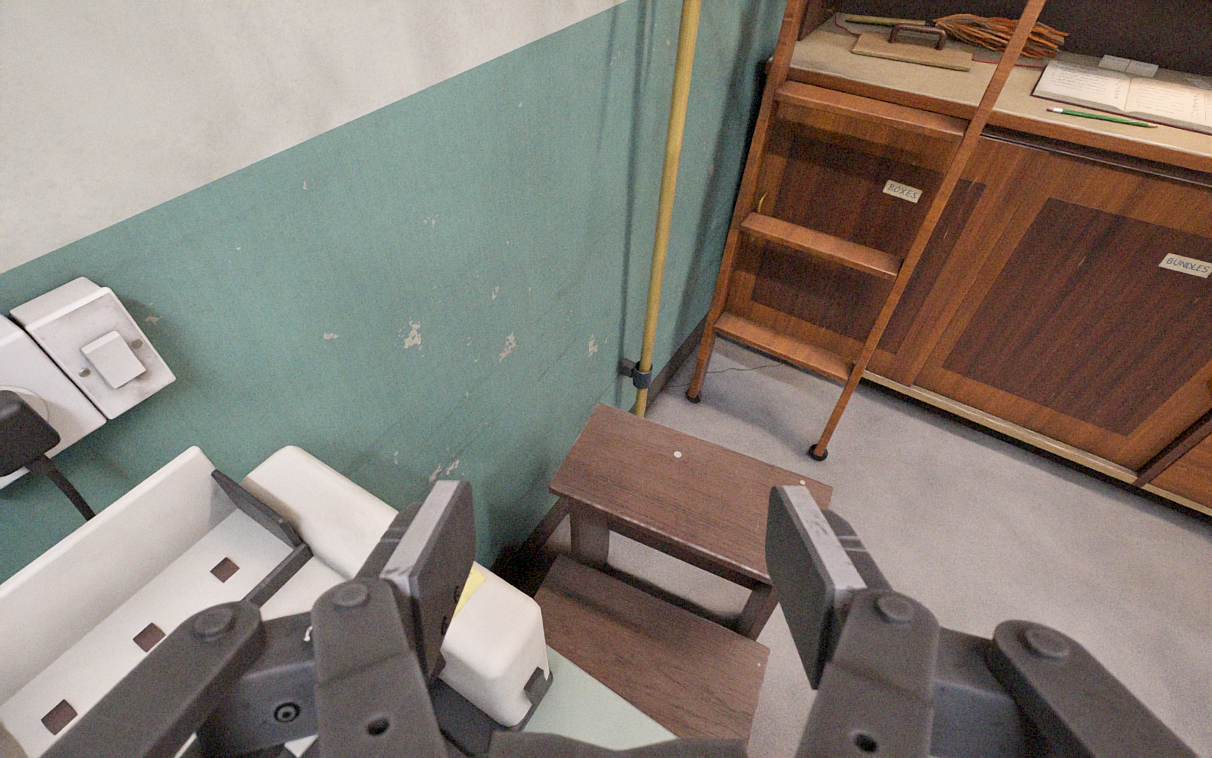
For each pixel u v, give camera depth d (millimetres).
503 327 832
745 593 1287
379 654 82
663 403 1670
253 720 87
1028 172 1146
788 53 1092
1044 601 1285
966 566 1339
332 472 419
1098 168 1098
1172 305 1163
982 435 1607
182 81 380
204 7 374
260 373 520
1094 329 1266
